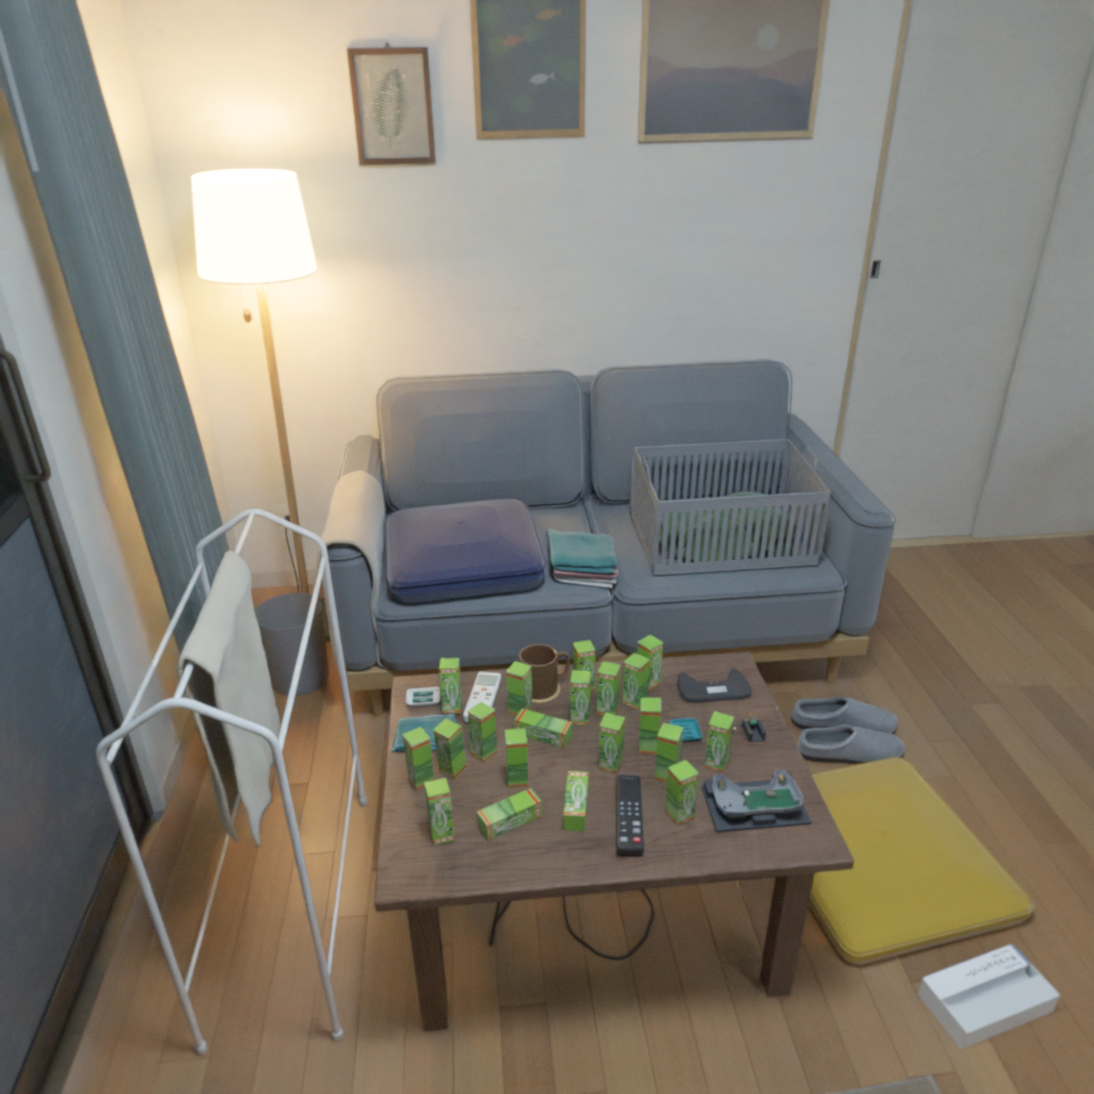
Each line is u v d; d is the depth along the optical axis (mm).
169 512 1907
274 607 2596
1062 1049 1635
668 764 1633
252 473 2882
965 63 2527
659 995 1742
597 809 1603
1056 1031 1665
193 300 2601
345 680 2004
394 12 2297
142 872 1417
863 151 2571
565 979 1775
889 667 2637
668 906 1921
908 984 1753
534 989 1757
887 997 1730
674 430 2587
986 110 2594
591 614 2286
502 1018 1706
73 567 1830
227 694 1452
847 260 2722
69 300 1831
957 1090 1575
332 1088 1597
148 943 1863
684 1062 1626
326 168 2462
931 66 2523
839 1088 1581
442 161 2480
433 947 1569
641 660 1807
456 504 2500
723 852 1513
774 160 2560
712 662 1977
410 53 2327
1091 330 2930
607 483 2654
